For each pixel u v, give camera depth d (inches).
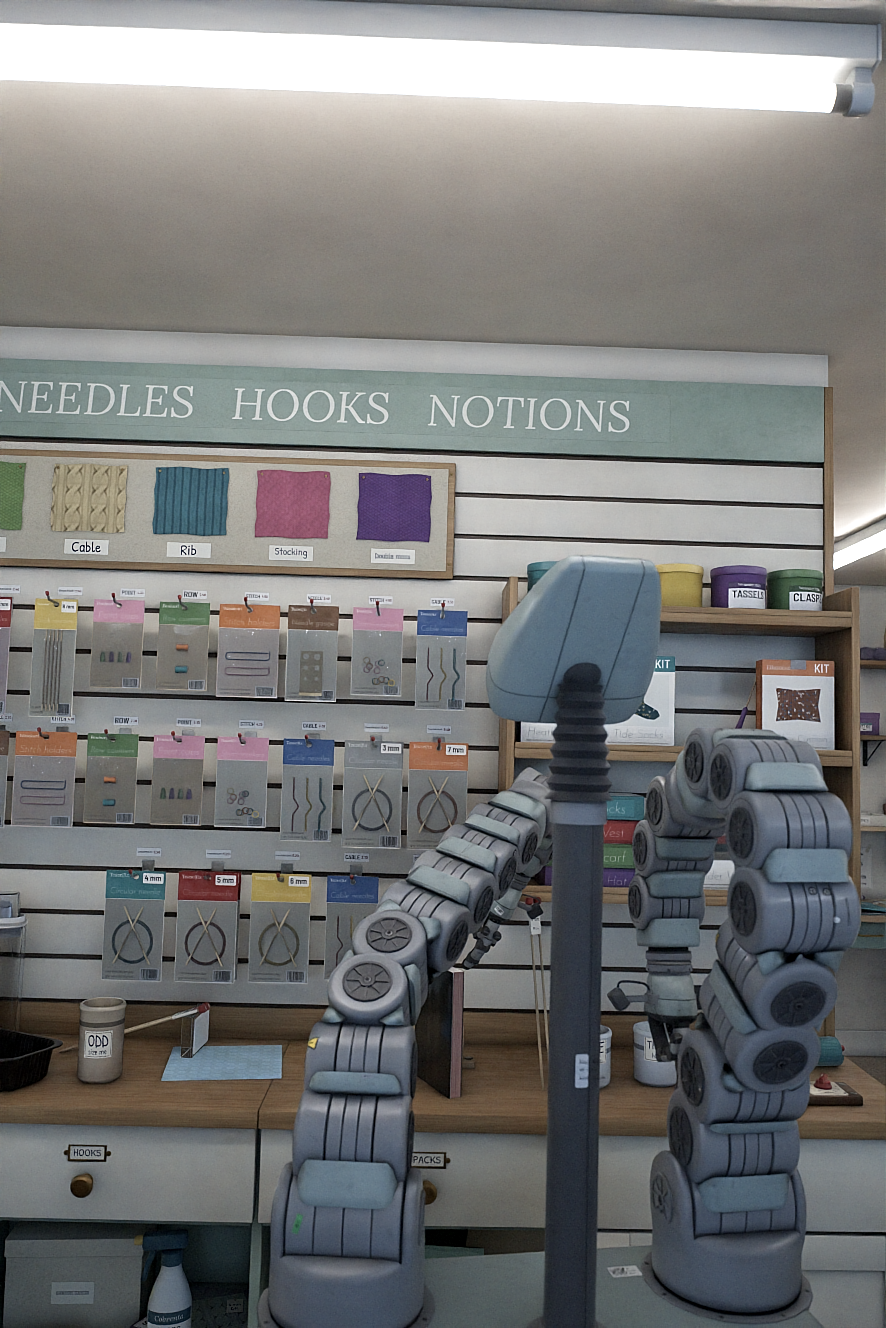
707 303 77.82
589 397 85.20
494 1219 65.41
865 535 152.23
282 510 83.37
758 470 85.38
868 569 186.48
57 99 54.83
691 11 47.03
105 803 78.51
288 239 69.65
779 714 78.03
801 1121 65.87
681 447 85.06
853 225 65.70
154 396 84.34
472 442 84.68
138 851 81.68
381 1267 40.21
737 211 64.43
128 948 77.76
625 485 85.01
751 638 84.23
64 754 78.75
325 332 85.36
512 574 84.19
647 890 52.55
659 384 85.45
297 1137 42.19
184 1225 79.64
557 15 47.05
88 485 83.15
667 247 69.32
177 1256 69.12
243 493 83.59
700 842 50.98
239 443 84.41
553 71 48.79
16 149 59.65
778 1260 42.78
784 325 81.41
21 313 83.03
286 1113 65.14
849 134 56.04
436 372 86.29
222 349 86.02
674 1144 45.60
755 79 48.93
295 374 84.79
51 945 80.95
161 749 79.49
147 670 82.86
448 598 83.89
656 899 52.40
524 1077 73.14
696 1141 43.52
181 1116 64.97
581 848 40.63
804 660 78.34
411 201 64.34
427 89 47.58
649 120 55.34
